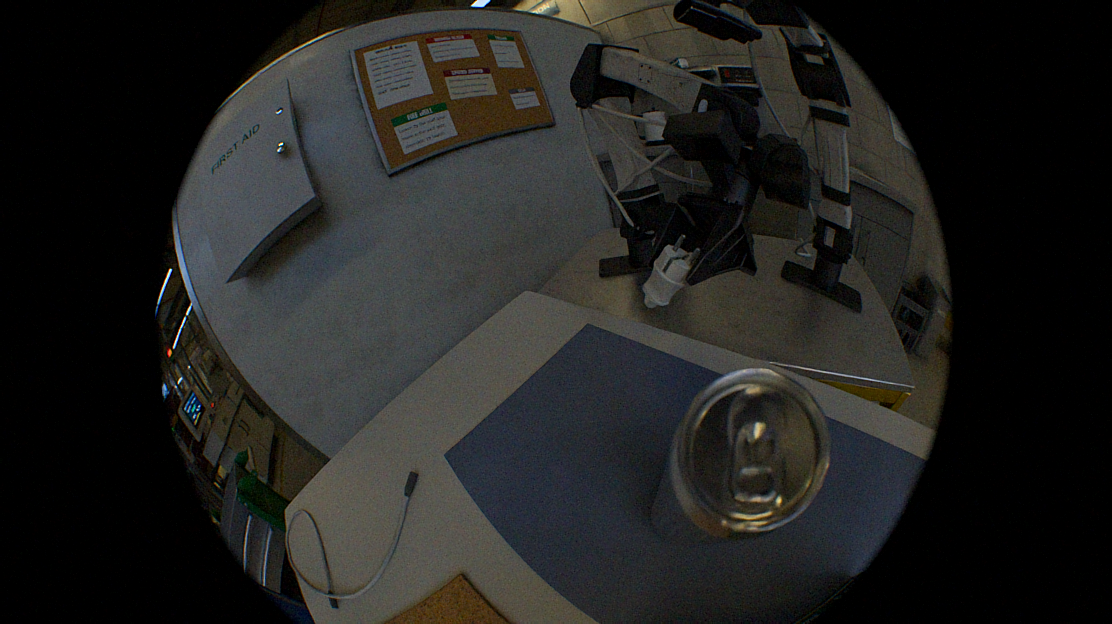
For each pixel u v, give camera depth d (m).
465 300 0.927
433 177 0.693
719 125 0.129
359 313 0.645
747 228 0.174
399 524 0.168
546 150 0.974
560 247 1.208
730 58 0.557
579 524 0.152
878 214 0.263
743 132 0.163
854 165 0.390
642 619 0.072
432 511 0.185
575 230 1.249
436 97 0.554
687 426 0.065
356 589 0.087
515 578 0.124
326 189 0.450
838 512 0.052
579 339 0.323
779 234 0.741
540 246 1.118
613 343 0.299
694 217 0.253
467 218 0.835
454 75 0.548
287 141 0.220
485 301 0.993
